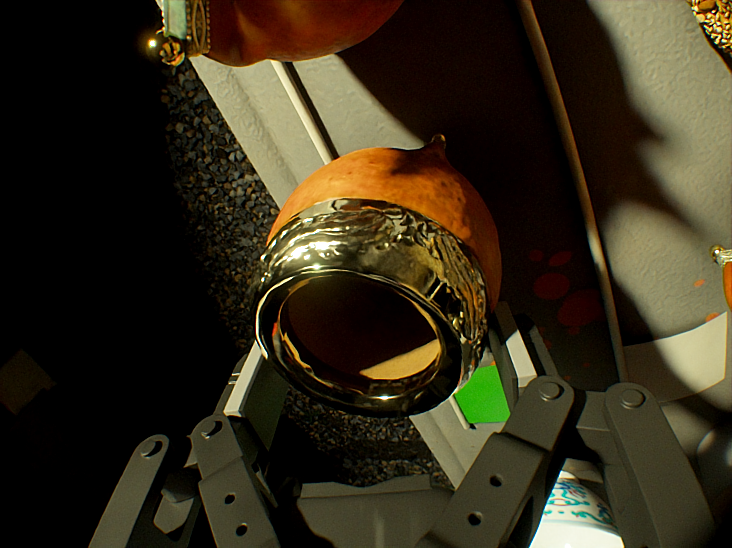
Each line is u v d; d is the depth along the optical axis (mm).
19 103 1139
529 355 113
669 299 208
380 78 177
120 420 2470
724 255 172
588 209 184
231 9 93
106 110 1078
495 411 291
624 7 138
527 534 86
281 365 129
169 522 104
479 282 111
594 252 197
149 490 94
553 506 279
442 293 100
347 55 174
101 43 960
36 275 1691
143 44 938
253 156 216
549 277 217
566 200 190
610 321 219
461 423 309
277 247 110
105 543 81
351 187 115
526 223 202
